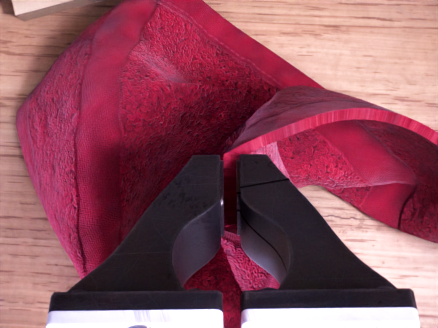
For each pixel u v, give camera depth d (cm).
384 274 39.7
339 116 31.5
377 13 40.7
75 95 37.7
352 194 39.4
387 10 40.7
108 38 38.3
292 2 41.0
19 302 40.6
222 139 39.7
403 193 39.0
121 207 36.9
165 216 27.6
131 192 37.3
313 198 40.2
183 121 38.2
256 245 28.6
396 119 32.6
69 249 37.0
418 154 37.1
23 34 41.7
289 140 38.5
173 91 37.4
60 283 40.6
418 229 38.3
